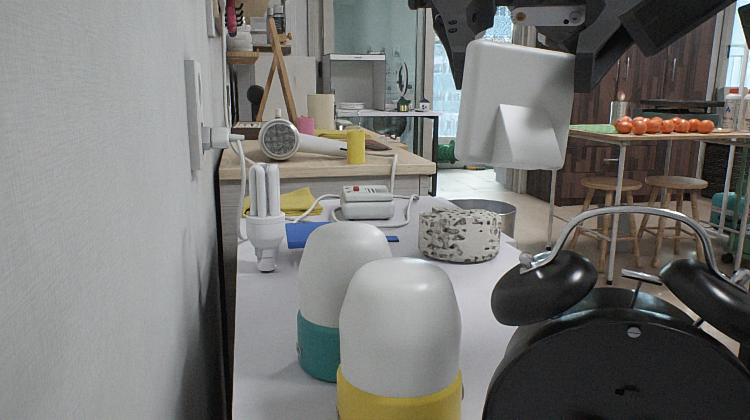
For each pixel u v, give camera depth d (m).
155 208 0.389
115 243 0.269
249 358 0.447
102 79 0.258
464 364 0.440
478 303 0.561
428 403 0.313
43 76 0.182
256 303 0.557
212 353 0.857
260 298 0.570
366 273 0.324
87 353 0.216
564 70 0.331
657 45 0.285
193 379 0.580
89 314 0.221
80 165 0.218
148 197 0.364
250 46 1.893
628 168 4.578
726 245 3.498
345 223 0.416
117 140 0.283
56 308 0.184
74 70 0.215
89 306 0.222
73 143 0.210
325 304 0.398
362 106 4.335
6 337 0.146
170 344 0.431
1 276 0.145
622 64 4.370
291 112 1.942
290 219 0.872
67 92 0.206
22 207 0.160
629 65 4.385
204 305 0.752
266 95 1.997
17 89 0.160
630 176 4.598
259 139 1.133
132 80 0.328
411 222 0.879
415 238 0.790
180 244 0.521
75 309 0.204
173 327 0.452
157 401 0.364
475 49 0.315
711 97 5.277
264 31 3.422
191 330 0.581
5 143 0.151
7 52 0.154
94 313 0.228
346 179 1.130
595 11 0.355
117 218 0.275
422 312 0.307
